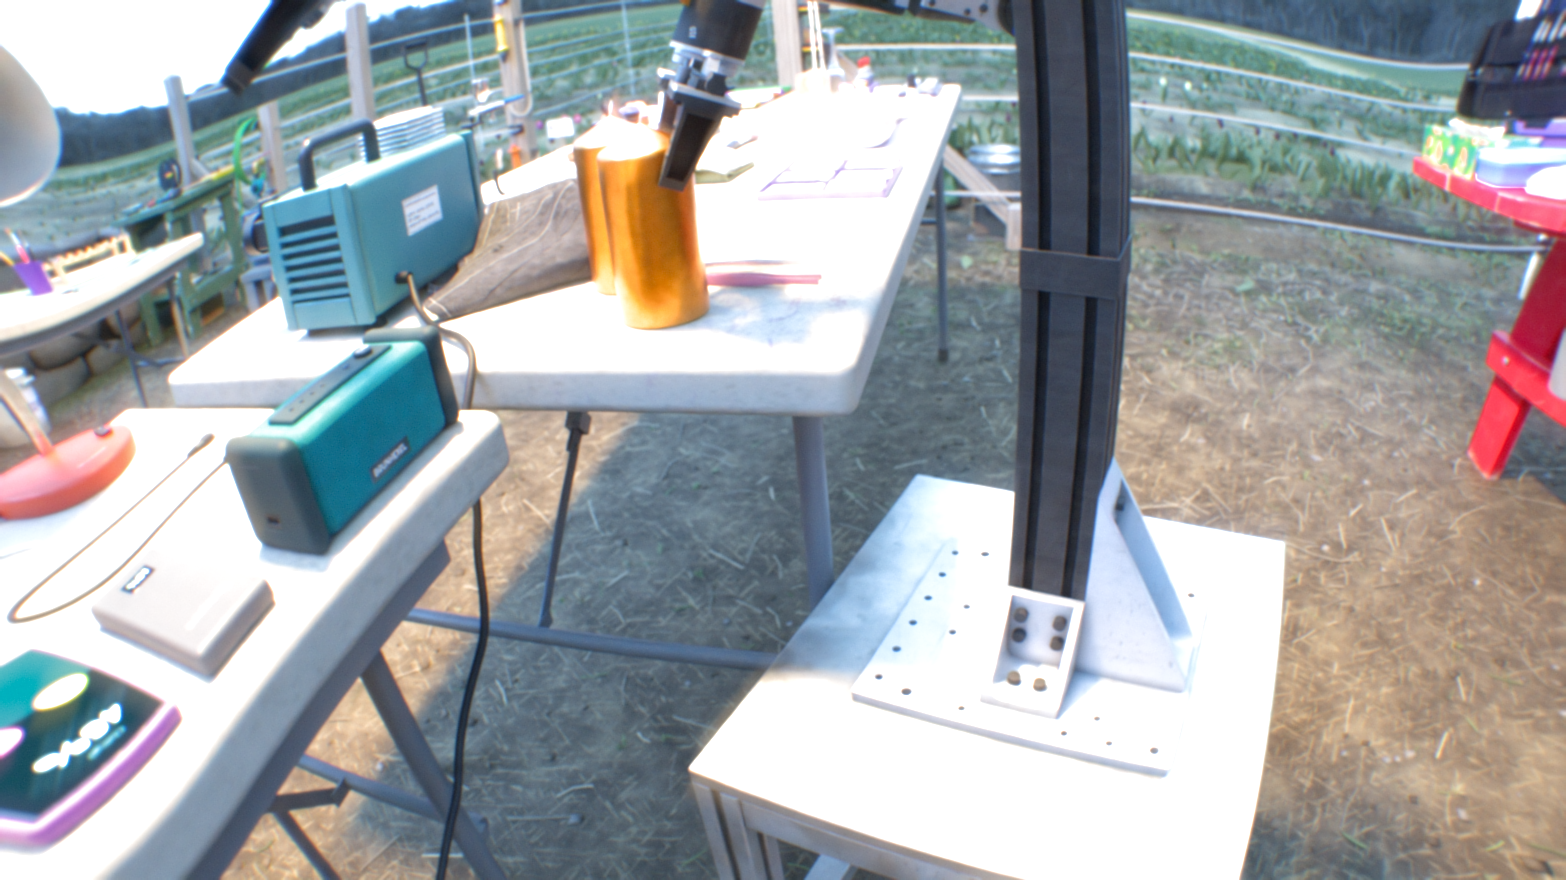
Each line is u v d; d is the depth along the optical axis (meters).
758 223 0.890
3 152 0.425
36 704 0.276
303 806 0.629
